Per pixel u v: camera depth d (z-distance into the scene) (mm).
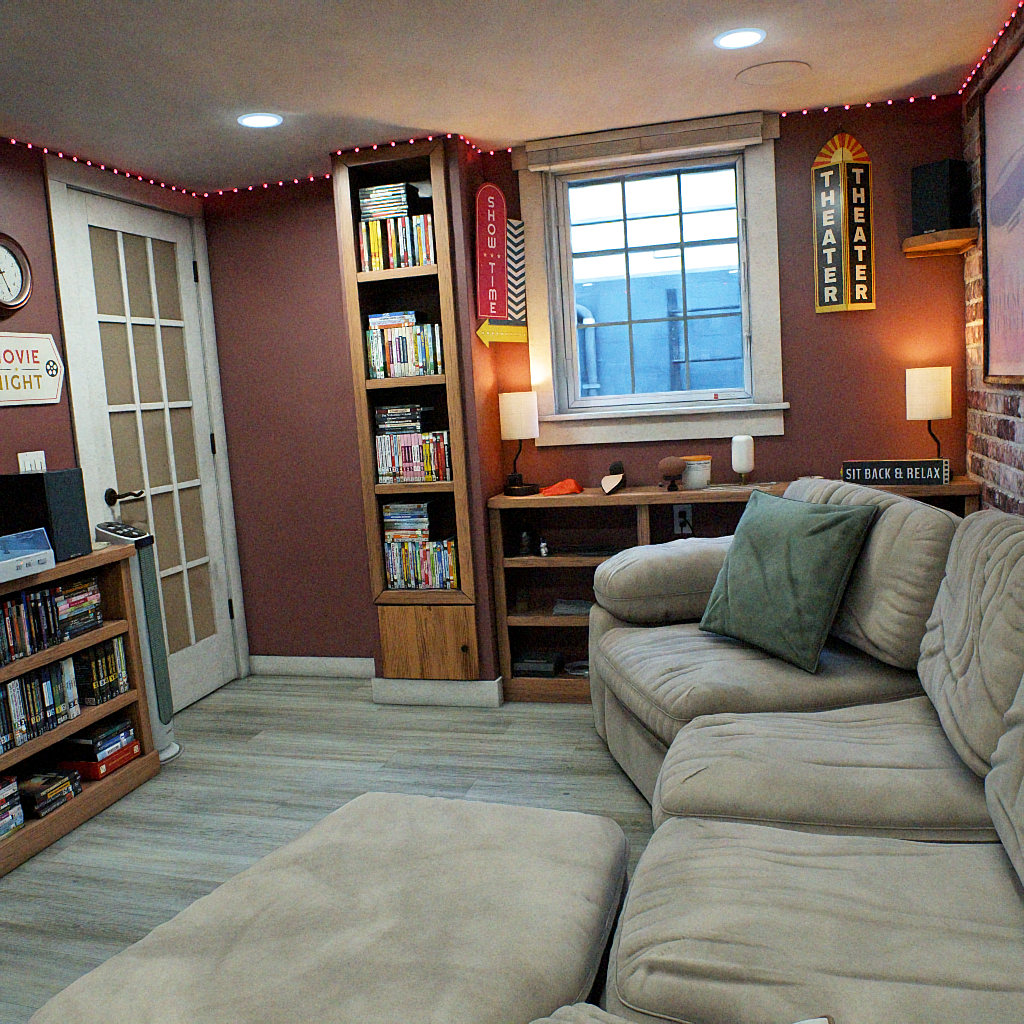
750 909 1278
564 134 3388
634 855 2377
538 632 3821
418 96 2836
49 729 2658
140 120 2850
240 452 4070
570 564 3475
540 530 3752
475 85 2768
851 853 1446
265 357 3967
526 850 1569
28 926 2193
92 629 2860
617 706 2813
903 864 1403
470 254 3405
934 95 3118
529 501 3463
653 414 3514
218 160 3402
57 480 2726
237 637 4128
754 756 1794
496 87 2800
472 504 3480
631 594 2876
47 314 3073
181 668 3751
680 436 3525
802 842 1490
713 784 1737
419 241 3399
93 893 2339
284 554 4088
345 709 3660
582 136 3390
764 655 2496
